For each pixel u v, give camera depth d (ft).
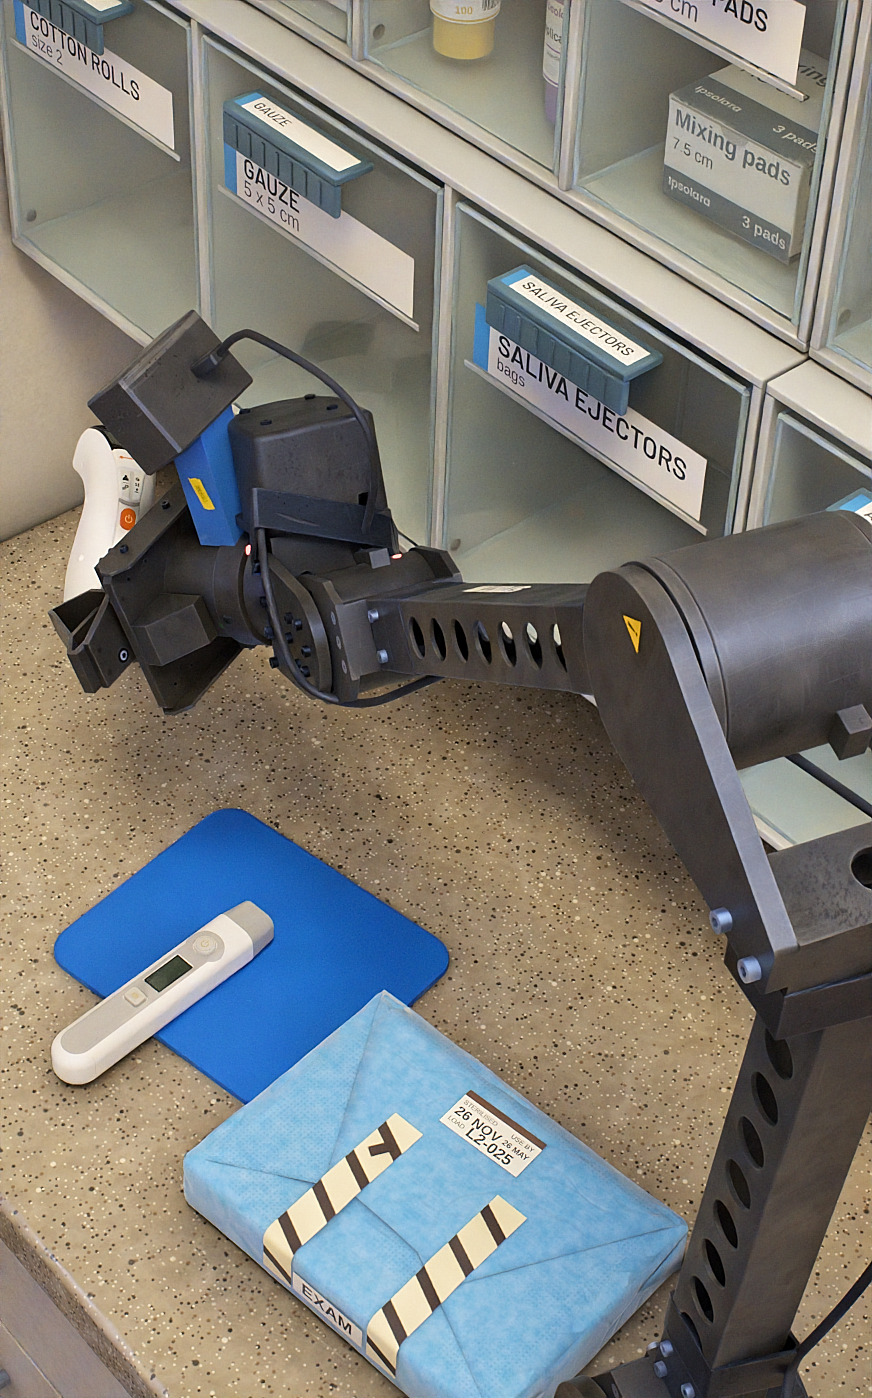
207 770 4.811
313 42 3.957
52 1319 4.244
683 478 3.537
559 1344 3.737
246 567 3.934
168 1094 4.212
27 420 5.213
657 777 2.443
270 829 4.679
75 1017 4.331
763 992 2.319
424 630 3.325
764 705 2.381
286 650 3.661
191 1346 3.844
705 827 2.359
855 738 2.422
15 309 5.030
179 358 3.835
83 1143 4.127
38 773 4.785
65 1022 4.321
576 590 2.954
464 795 4.789
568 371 3.509
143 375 3.779
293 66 3.914
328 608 3.567
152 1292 3.915
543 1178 3.955
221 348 3.795
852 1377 3.852
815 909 2.313
